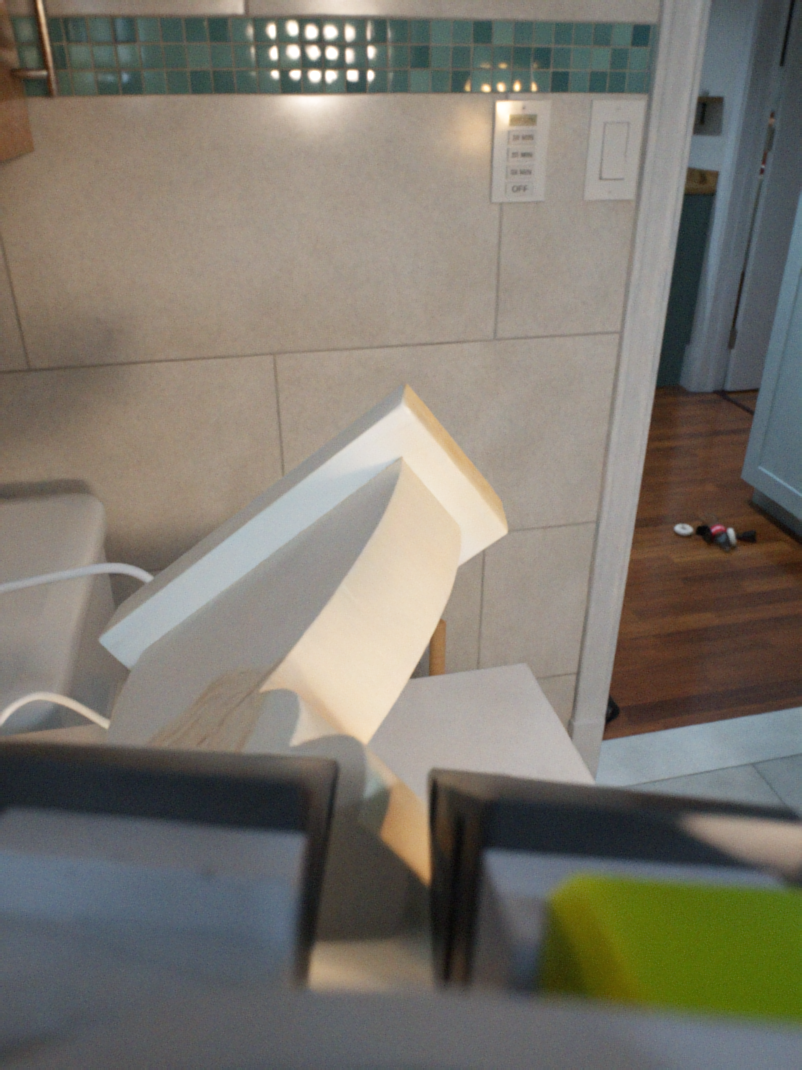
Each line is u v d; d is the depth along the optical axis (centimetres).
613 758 167.0
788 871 6.2
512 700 53.2
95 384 102.0
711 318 357.6
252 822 6.1
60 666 66.3
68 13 83.5
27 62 84.7
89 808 6.1
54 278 95.2
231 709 17.7
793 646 201.3
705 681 189.5
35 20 83.1
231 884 5.3
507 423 117.1
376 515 21.4
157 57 87.0
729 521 260.6
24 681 63.9
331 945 9.6
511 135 97.6
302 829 6.2
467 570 127.8
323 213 98.3
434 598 21.3
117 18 84.6
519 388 114.9
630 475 124.8
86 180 91.1
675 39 96.1
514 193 100.9
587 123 99.9
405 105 94.5
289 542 25.4
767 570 233.7
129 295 97.9
